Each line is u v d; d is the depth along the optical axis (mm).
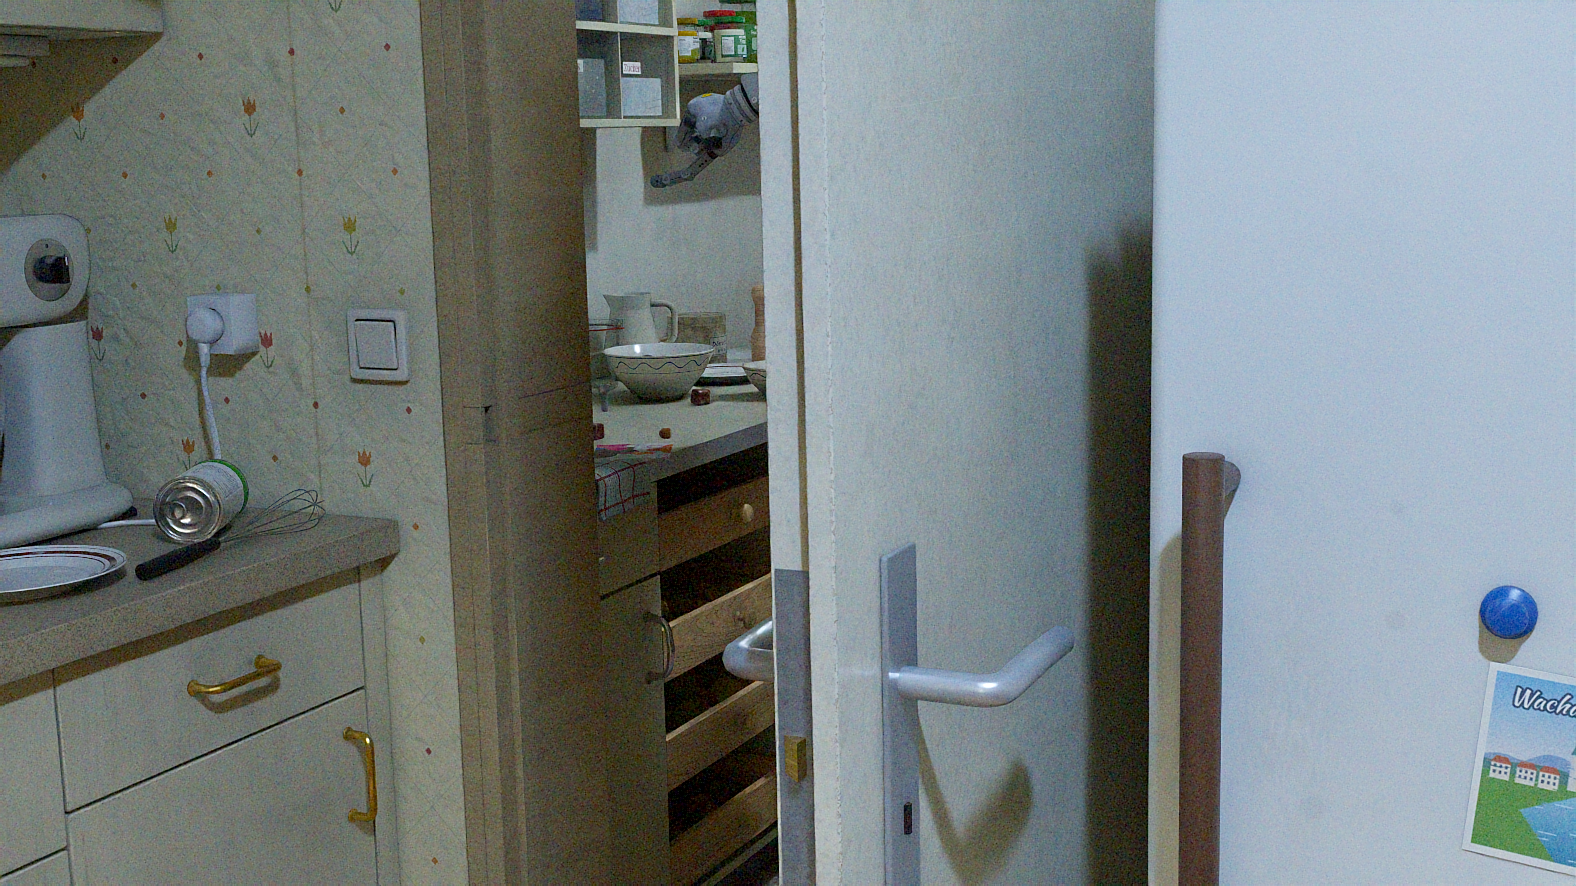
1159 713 1052
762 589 3146
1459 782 984
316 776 2030
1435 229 945
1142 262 1335
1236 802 1040
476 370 1997
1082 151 1194
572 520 2177
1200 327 1006
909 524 961
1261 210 982
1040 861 1190
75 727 1722
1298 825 1026
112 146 2194
